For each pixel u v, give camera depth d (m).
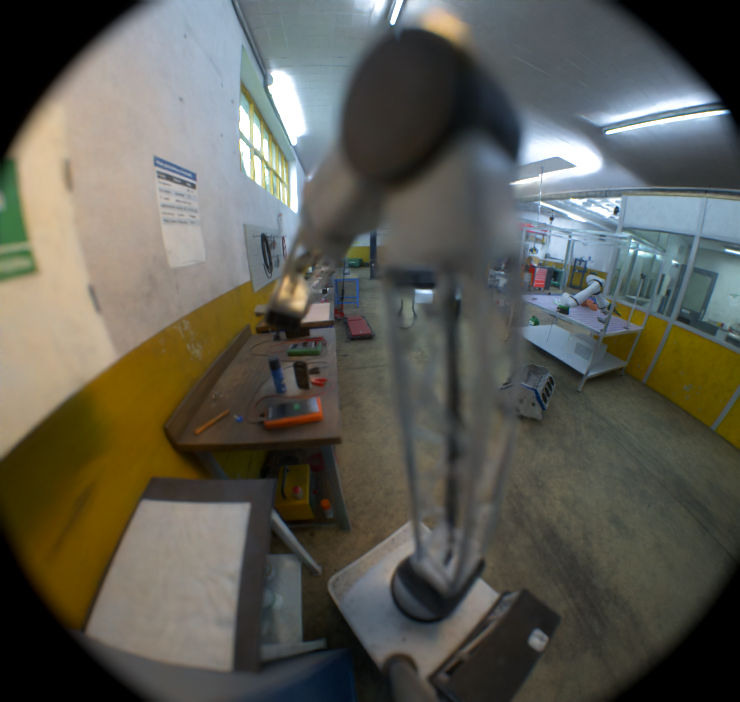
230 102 0.826
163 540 0.316
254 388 0.885
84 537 0.199
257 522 0.412
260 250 1.650
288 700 0.105
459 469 0.180
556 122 1.663
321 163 0.197
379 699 0.369
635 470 1.147
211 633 0.192
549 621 0.260
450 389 0.208
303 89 1.529
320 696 0.169
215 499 0.443
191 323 0.779
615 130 1.296
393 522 1.135
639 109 0.891
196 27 0.343
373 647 0.320
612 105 1.027
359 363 2.819
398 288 7.001
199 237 0.808
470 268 0.124
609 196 2.923
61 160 0.118
